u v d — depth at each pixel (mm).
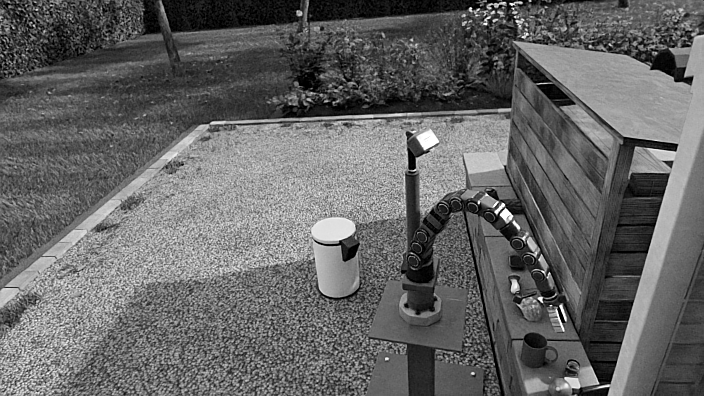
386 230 3345
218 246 3338
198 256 3242
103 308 2813
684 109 1666
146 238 3524
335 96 6044
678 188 642
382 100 5856
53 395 2248
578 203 1724
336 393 2124
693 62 603
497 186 2857
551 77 1978
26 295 2997
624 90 1842
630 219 1509
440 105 5749
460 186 3868
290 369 2272
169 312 2730
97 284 3041
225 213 3780
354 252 2579
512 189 2797
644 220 1506
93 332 2628
